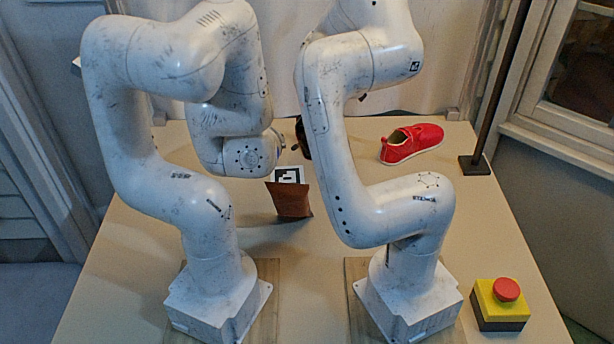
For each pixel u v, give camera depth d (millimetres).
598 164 1239
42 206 1588
